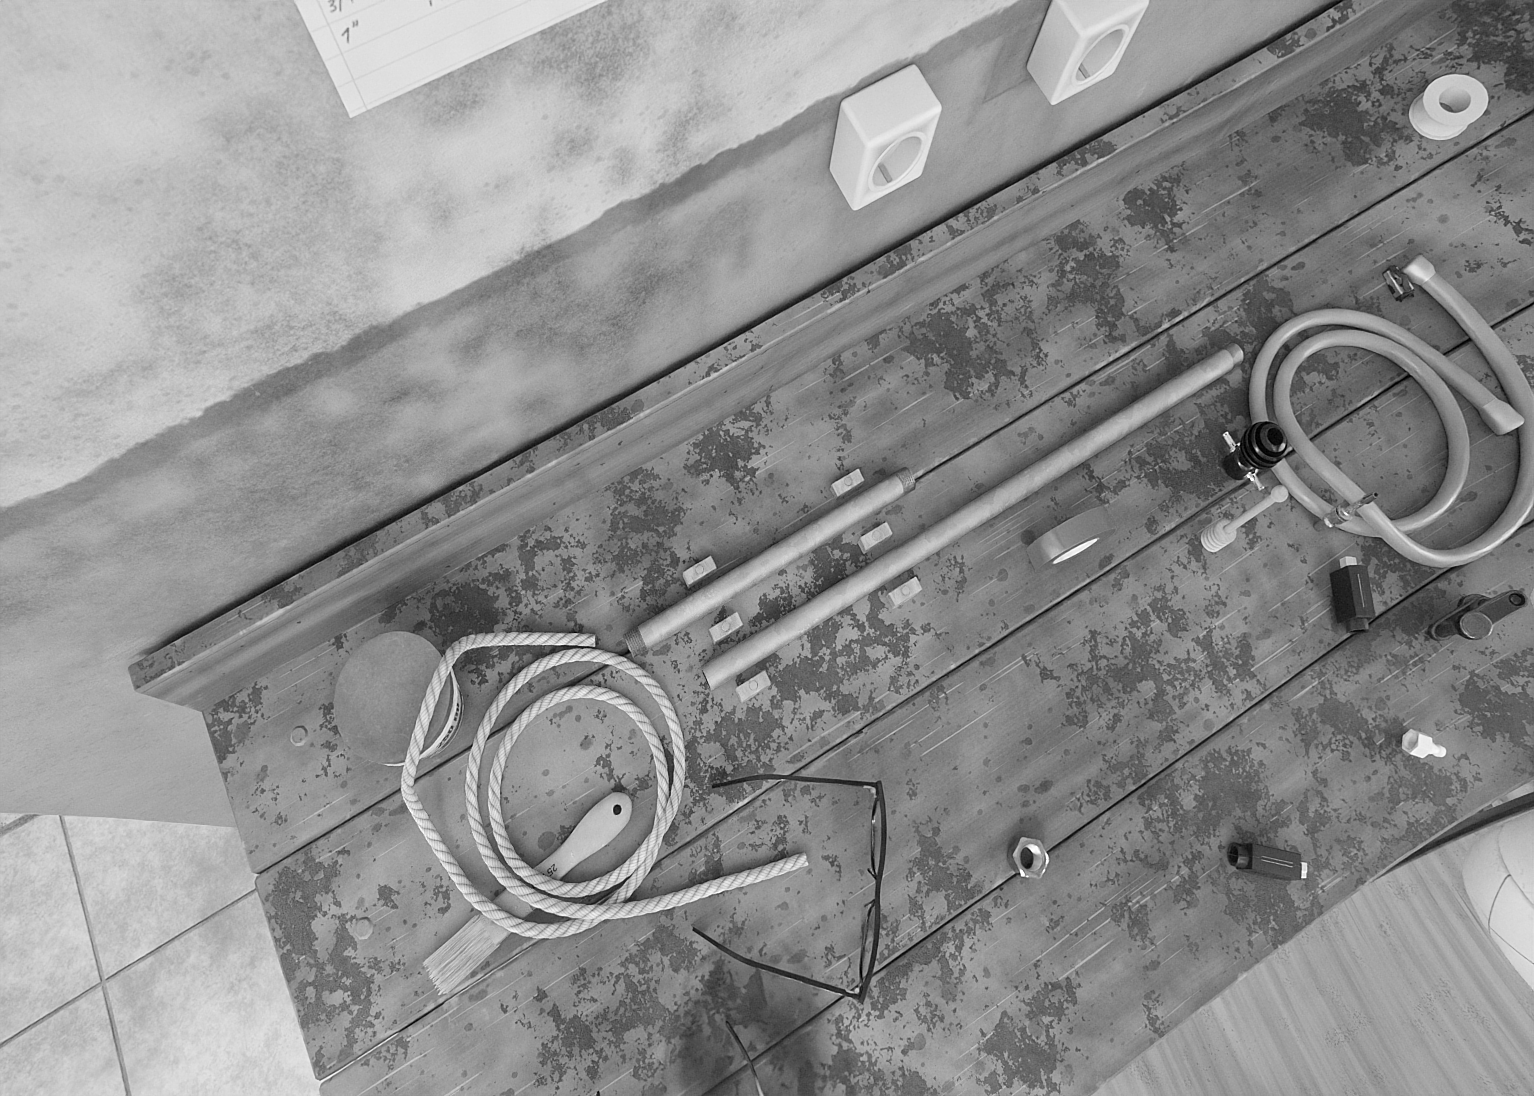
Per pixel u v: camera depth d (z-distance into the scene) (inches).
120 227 15.18
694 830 28.55
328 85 15.08
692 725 29.43
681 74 19.19
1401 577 31.48
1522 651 30.88
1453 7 38.07
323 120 15.56
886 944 27.81
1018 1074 26.93
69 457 18.79
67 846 59.61
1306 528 31.87
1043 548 29.22
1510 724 30.20
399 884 27.91
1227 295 34.37
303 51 14.37
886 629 30.47
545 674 29.75
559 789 28.78
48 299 15.61
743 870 28.27
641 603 30.49
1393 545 30.26
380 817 28.42
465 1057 26.67
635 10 17.19
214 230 16.19
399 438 24.65
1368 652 30.72
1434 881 33.88
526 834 28.39
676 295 26.17
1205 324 33.98
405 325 21.02
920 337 33.51
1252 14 31.40
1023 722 29.76
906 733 29.55
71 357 16.80
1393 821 29.22
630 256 23.46
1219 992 27.69
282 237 17.12
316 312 19.18
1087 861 28.63
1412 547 30.20
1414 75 37.26
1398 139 36.45
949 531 30.65
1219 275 34.58
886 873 28.36
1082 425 32.71
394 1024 26.85
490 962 27.38
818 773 29.13
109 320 16.56
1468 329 33.85
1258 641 30.72
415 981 27.18
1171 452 32.52
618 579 30.69
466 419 25.63
